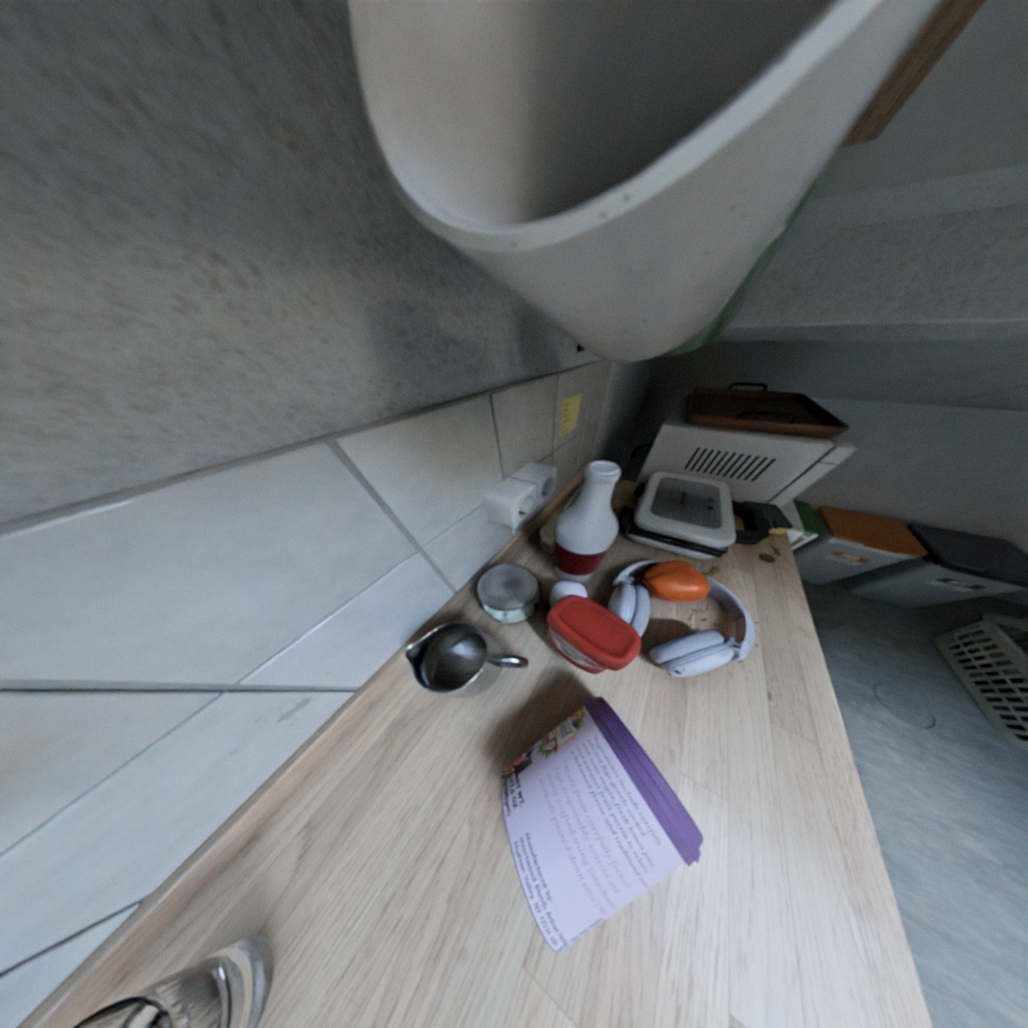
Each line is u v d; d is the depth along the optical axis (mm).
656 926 174
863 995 155
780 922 174
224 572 123
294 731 206
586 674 301
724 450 534
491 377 236
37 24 58
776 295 417
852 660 983
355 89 100
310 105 93
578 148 67
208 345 97
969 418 829
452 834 207
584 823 158
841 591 1238
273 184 93
